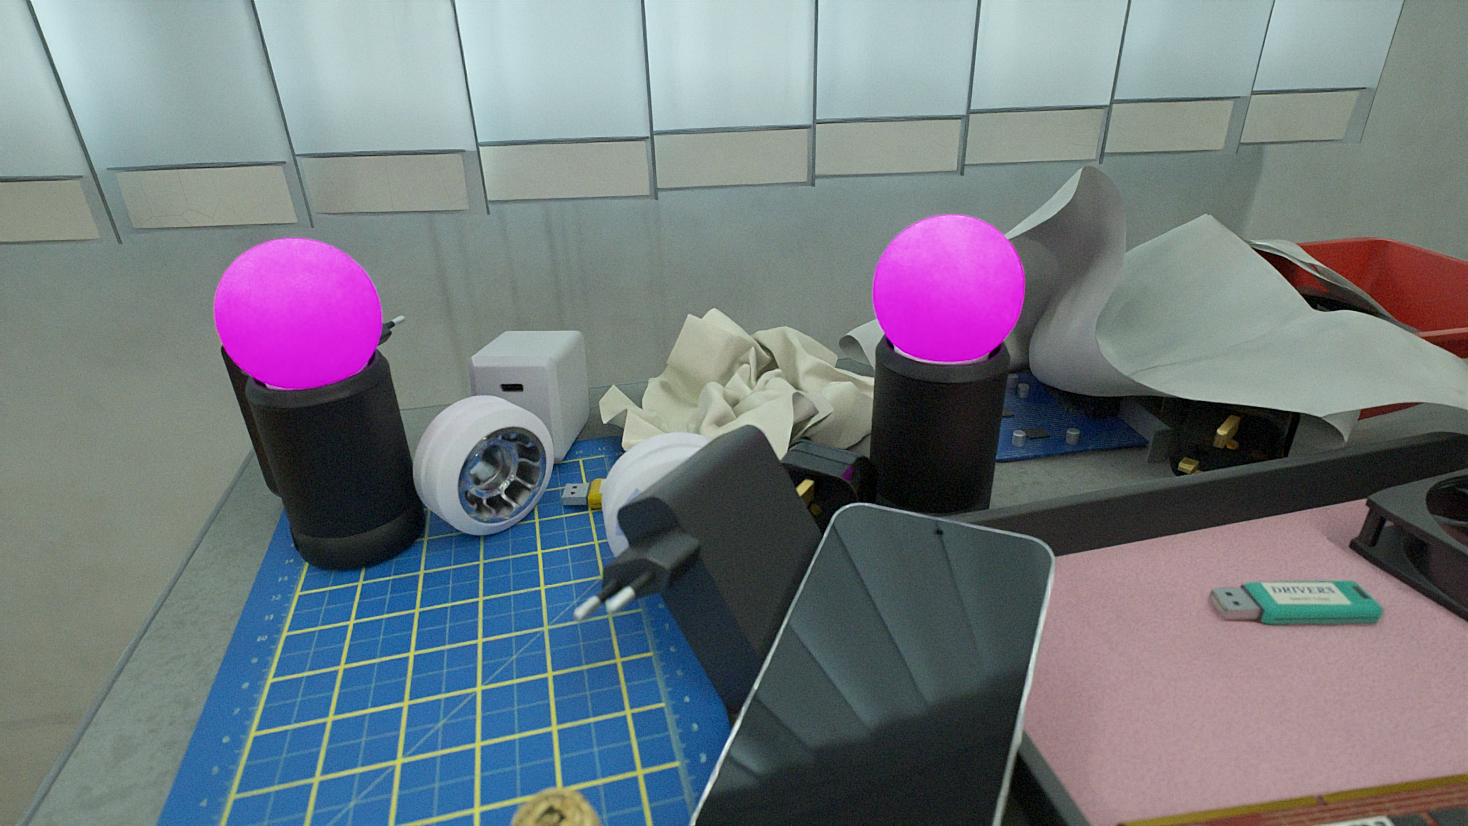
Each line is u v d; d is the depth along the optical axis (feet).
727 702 0.937
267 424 1.073
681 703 0.943
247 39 1.576
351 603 1.119
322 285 1.015
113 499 2.220
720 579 0.870
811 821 0.727
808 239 2.270
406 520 1.204
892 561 0.924
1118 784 0.810
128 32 1.578
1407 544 1.085
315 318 1.007
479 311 2.182
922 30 1.839
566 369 1.407
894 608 0.877
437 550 1.219
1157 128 2.059
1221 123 2.046
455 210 1.794
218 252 1.993
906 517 0.969
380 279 2.096
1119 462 1.386
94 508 2.221
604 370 2.328
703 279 2.263
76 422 2.109
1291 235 2.573
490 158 1.817
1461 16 2.349
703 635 0.912
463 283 2.141
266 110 1.636
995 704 0.774
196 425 2.173
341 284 1.034
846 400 1.462
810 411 1.292
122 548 2.288
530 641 1.042
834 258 2.310
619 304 2.249
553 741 0.902
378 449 1.132
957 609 0.860
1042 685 0.926
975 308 1.016
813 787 0.749
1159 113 2.043
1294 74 2.081
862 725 0.785
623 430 1.547
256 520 1.323
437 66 1.659
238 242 1.991
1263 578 1.073
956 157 1.949
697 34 1.781
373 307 1.081
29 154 1.610
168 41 1.588
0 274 1.923
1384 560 1.076
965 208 2.319
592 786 0.849
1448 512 1.153
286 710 0.955
